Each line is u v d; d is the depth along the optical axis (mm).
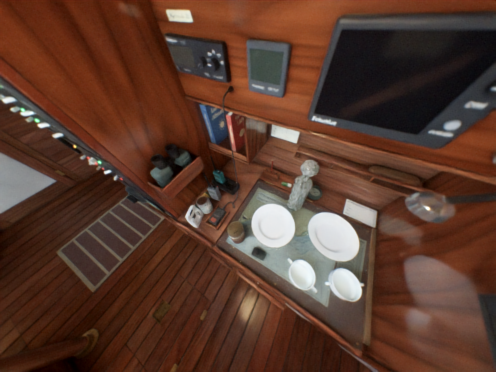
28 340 1289
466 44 232
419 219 595
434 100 284
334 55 304
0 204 1749
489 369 314
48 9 327
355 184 838
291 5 305
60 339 1278
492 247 377
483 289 362
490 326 270
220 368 1136
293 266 720
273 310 1295
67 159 2006
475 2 222
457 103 275
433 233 521
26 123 1671
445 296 422
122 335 1264
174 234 1700
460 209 476
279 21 329
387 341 527
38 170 1856
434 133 316
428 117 303
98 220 1844
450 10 234
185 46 456
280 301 674
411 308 492
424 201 258
